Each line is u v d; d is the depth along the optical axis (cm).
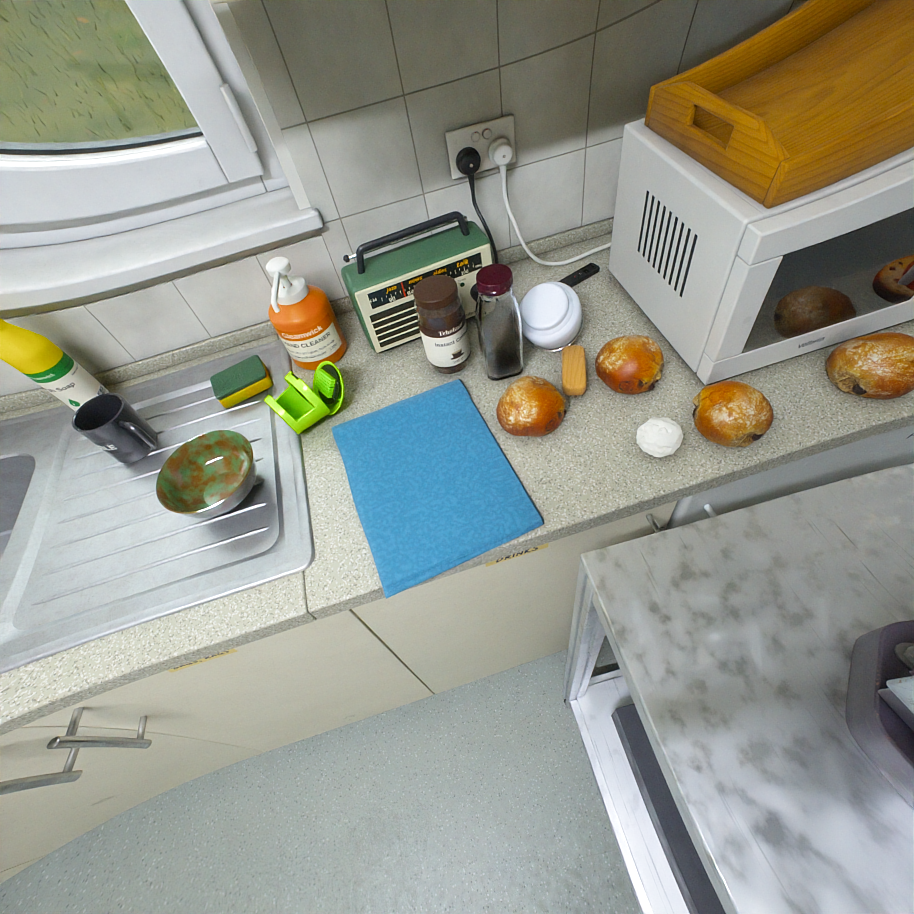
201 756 112.7
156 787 120.2
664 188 69.0
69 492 83.4
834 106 63.8
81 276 80.5
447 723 136.7
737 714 49.0
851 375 70.5
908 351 67.9
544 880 115.9
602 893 113.8
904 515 58.0
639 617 55.5
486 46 72.6
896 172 56.6
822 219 55.9
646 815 107.7
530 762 128.8
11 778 83.6
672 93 65.5
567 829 120.1
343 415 83.9
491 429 77.8
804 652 51.3
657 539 60.2
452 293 74.1
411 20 68.4
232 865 126.5
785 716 48.5
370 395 85.7
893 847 44.2
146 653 64.9
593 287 93.5
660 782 102.3
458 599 82.6
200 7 71.3
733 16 81.0
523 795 125.0
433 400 80.9
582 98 81.4
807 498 60.5
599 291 92.6
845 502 59.6
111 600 70.6
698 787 46.3
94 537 77.3
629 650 53.7
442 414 80.1
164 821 134.1
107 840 134.8
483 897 115.9
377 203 85.3
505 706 137.0
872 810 45.0
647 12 76.3
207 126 77.3
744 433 67.2
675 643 53.4
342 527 71.5
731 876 43.4
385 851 122.7
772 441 69.7
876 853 44.0
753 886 43.1
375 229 88.8
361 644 86.0
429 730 136.3
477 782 127.9
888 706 44.6
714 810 45.3
